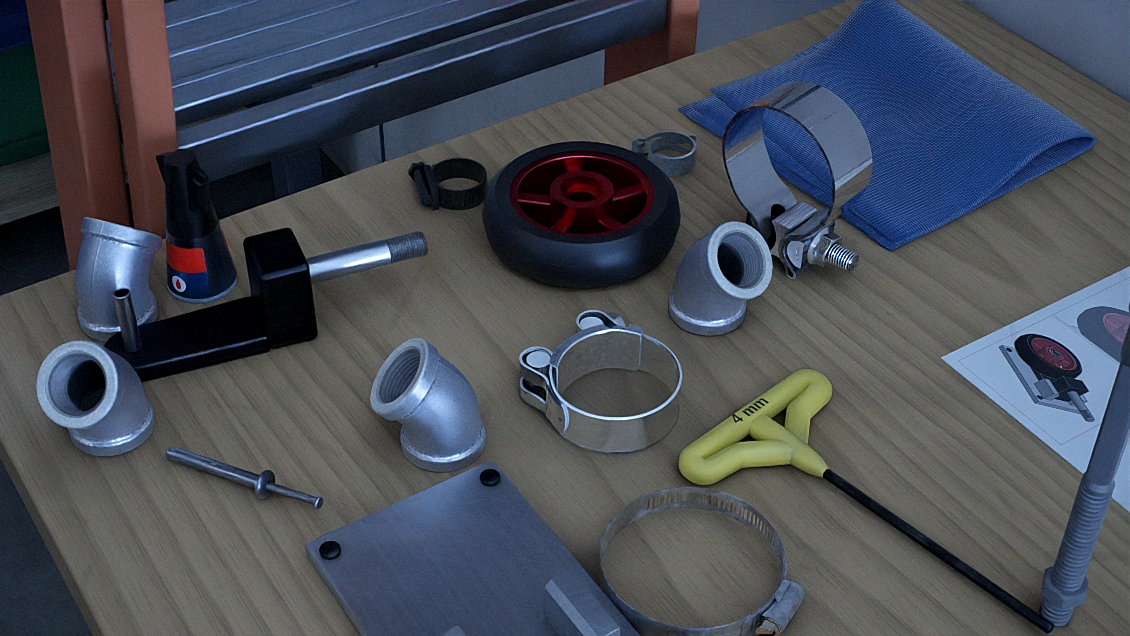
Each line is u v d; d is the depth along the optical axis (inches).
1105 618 25.05
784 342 29.98
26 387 28.94
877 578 25.64
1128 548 26.15
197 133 34.15
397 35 36.72
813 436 28.09
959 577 25.67
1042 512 26.75
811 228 30.69
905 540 26.26
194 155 29.39
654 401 28.75
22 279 84.61
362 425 28.24
